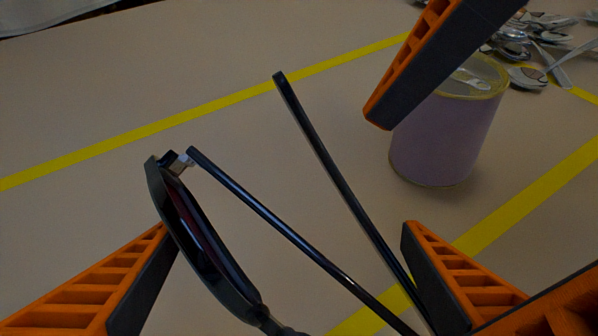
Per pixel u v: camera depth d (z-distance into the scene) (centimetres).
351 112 40.9
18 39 53.6
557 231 29.8
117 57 49.6
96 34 54.4
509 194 32.6
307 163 35.4
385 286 26.6
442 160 30.8
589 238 29.3
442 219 30.7
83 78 46.0
